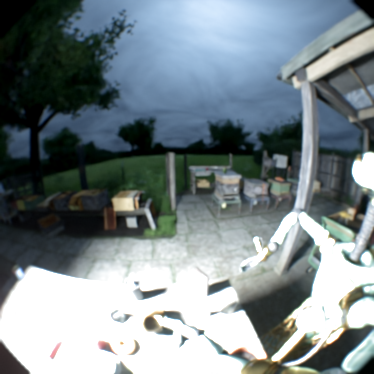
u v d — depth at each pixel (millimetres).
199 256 1970
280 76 1109
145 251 2031
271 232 2490
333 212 3013
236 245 2198
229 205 3893
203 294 619
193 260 1886
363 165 192
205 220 3099
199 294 626
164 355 299
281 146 8635
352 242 298
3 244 1043
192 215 3340
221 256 1956
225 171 3345
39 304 299
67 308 378
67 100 2146
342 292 187
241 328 415
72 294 474
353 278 183
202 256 1969
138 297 542
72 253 1683
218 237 2448
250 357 231
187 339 131
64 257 1542
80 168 2967
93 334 266
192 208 3756
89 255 1741
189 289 659
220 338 380
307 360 321
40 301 318
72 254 1661
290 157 7285
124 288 620
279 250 1947
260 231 2561
